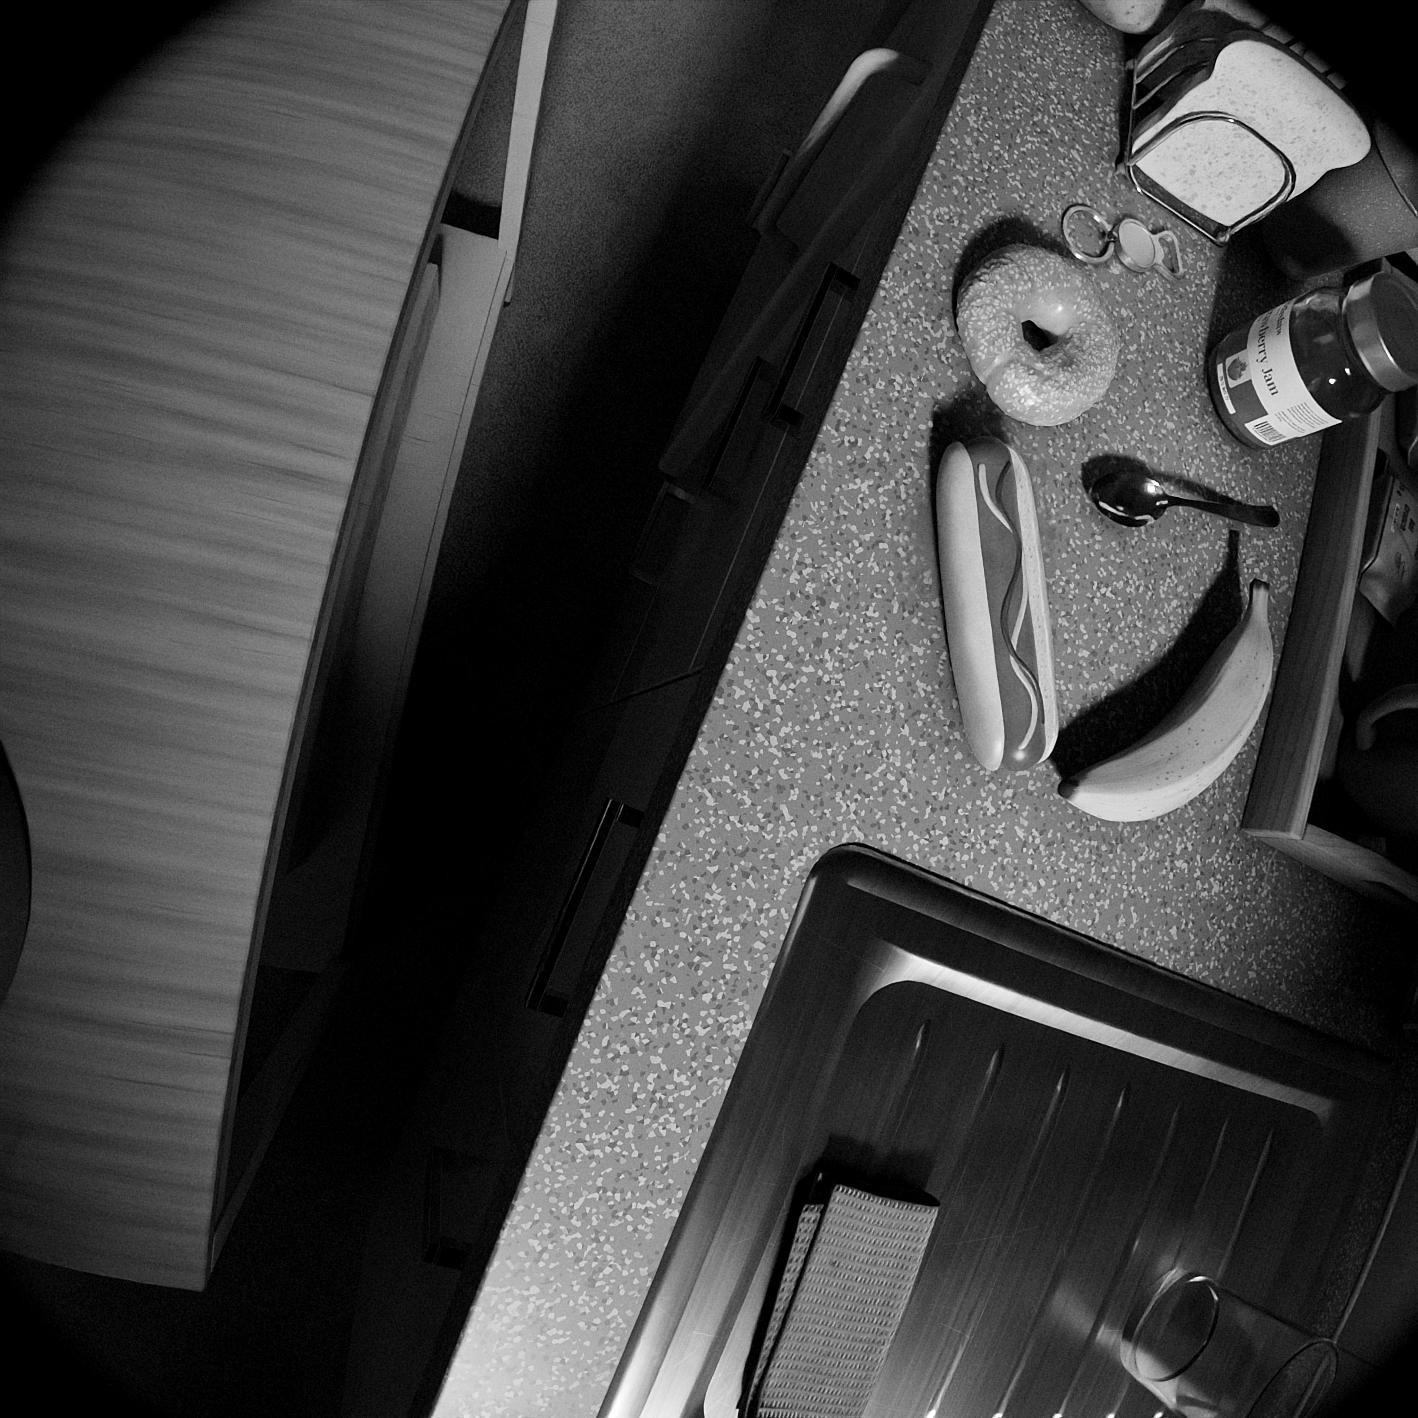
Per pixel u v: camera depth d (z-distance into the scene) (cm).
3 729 34.0
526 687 117.4
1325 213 39.1
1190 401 41.2
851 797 34.2
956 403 36.2
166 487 36.5
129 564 35.9
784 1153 32.8
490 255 101.8
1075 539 38.3
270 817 38.0
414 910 112.0
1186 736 36.5
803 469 33.8
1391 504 43.1
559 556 119.2
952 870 35.8
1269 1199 43.5
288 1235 105.2
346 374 39.2
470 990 87.5
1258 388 38.6
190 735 36.8
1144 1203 39.9
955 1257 36.2
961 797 36.0
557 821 77.6
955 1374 35.9
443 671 113.7
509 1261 29.3
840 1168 34.3
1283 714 41.6
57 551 34.8
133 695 36.0
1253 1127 42.9
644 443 123.6
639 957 31.2
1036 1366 37.9
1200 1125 41.4
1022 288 34.5
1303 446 44.4
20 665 34.2
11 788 33.7
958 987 36.0
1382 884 43.2
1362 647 44.4
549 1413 29.6
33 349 34.2
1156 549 40.0
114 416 35.6
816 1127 33.9
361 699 96.5
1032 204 38.1
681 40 126.3
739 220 129.2
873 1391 34.5
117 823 35.7
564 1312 29.9
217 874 37.1
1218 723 36.8
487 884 115.3
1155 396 40.4
